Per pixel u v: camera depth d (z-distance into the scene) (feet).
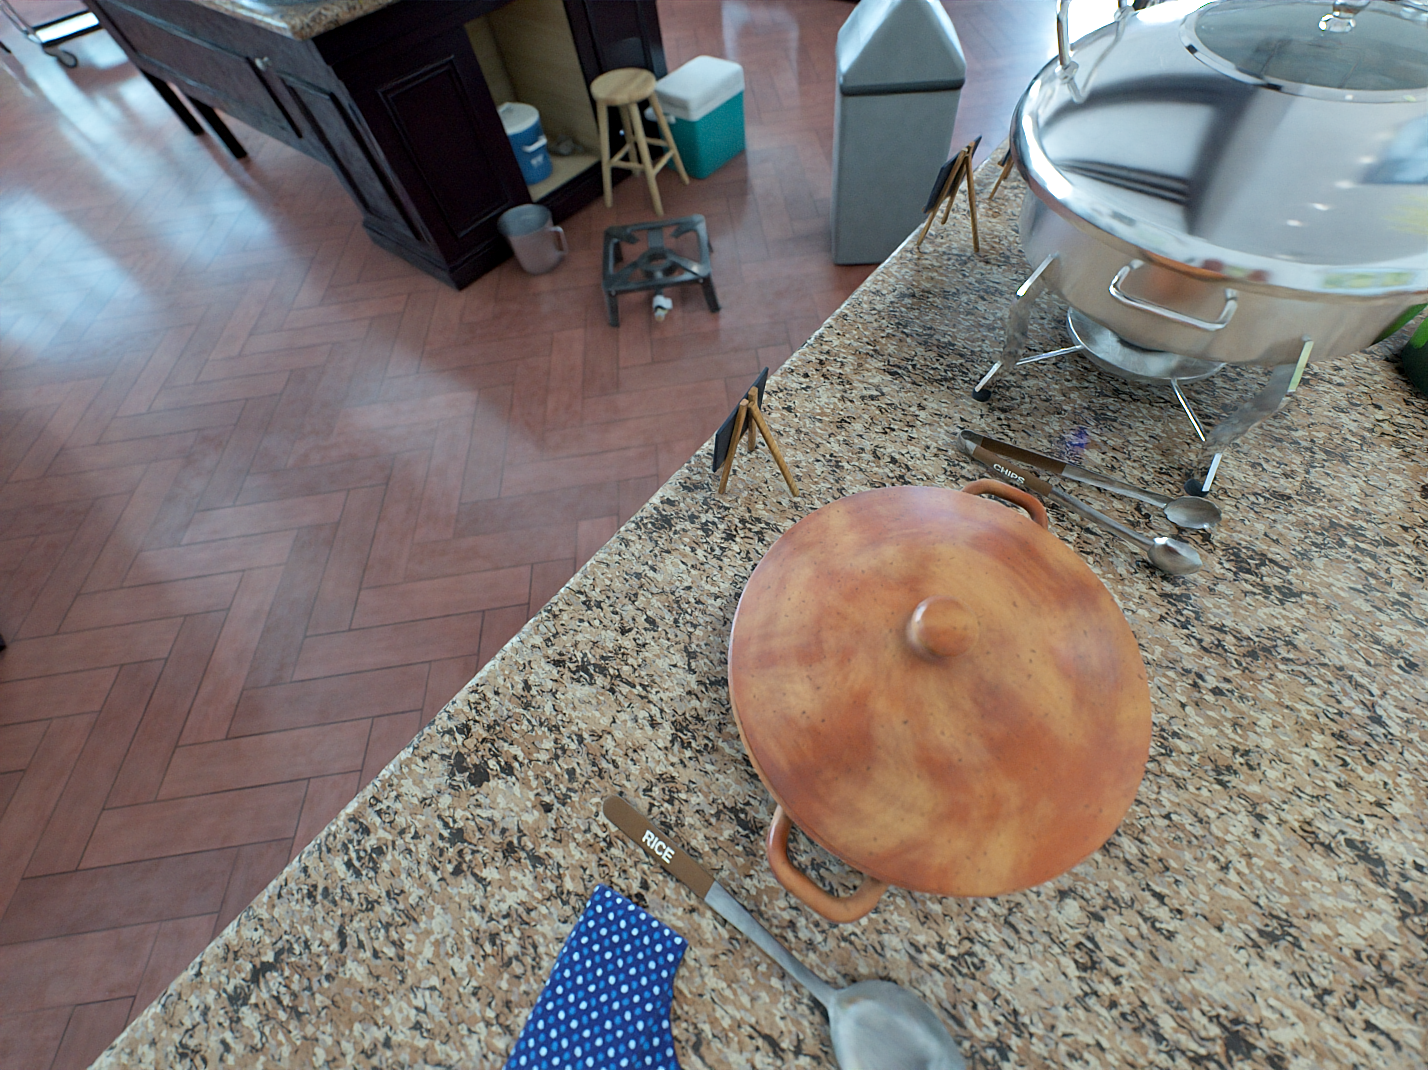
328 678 5.012
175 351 7.591
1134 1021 1.264
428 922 1.454
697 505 2.072
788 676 1.386
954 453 2.114
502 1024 1.337
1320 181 1.267
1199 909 1.359
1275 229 1.290
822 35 11.520
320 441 6.533
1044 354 2.168
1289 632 1.686
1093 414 2.164
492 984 1.378
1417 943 1.300
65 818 4.544
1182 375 2.086
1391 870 1.373
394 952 1.426
